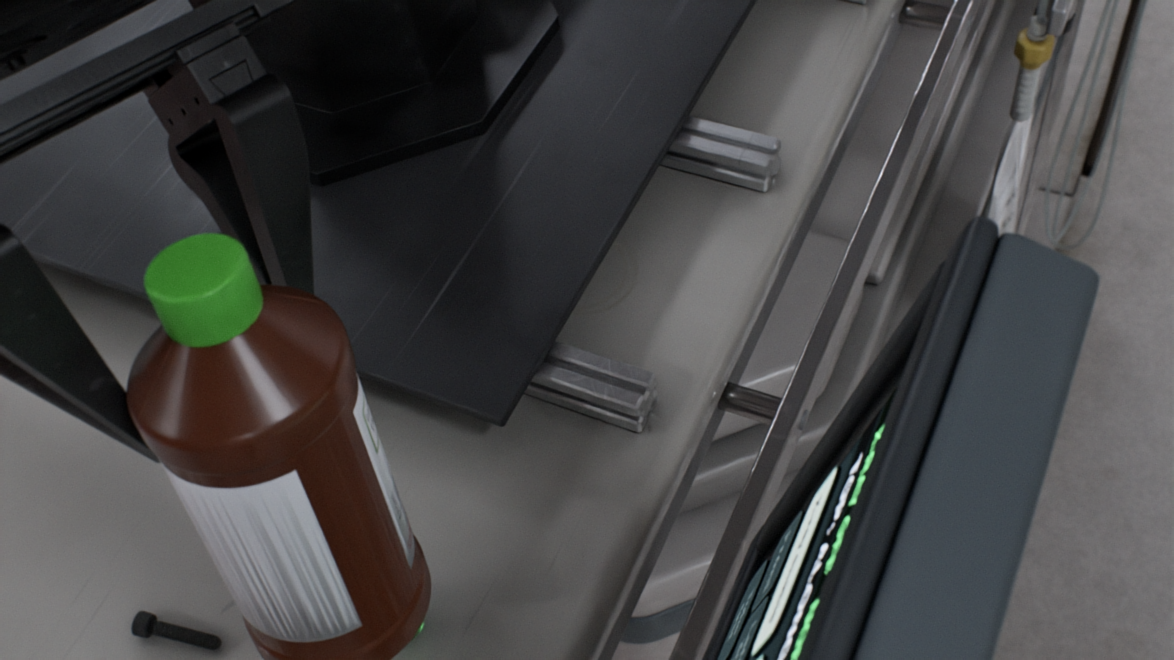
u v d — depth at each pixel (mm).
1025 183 1253
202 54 351
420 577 399
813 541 329
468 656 504
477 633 509
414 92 658
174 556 547
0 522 568
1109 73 1787
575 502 541
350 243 610
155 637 524
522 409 573
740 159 625
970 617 250
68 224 640
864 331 859
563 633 505
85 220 640
